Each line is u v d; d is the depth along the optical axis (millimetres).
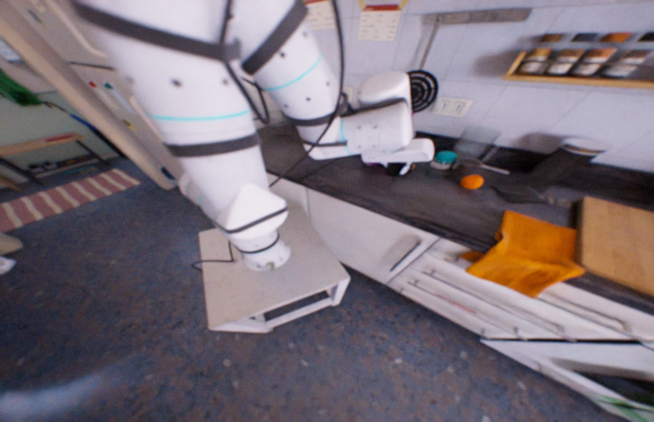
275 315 1105
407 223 569
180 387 881
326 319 1087
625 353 512
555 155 636
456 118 789
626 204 588
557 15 505
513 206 587
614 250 440
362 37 756
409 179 703
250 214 308
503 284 511
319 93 292
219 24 156
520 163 771
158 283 1257
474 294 637
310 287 583
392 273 925
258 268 624
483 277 535
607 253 434
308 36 235
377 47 755
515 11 527
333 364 937
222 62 160
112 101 988
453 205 593
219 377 905
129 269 1336
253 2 187
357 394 858
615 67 482
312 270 626
